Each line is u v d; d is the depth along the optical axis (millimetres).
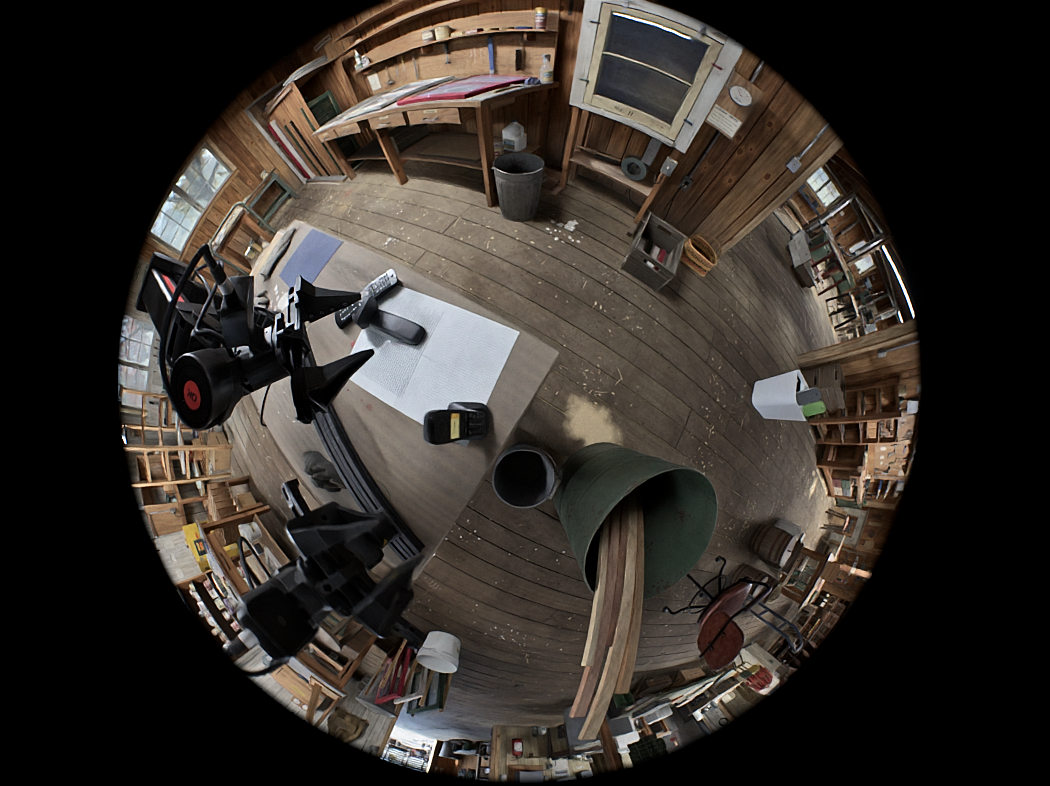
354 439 394
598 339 1216
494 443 399
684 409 1169
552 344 1209
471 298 1240
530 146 1136
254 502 968
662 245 1270
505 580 1024
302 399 134
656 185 911
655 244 1304
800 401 727
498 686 787
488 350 420
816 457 1086
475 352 420
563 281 1261
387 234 1317
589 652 286
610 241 1312
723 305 1277
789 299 1350
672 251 1232
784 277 1398
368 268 447
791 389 778
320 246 462
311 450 387
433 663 687
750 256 1388
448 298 435
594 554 796
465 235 1305
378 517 103
